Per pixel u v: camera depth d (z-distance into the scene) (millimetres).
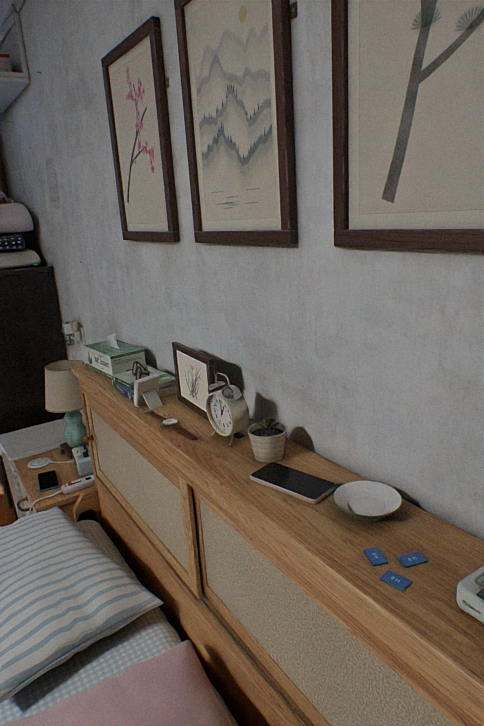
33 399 2728
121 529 1721
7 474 2515
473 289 689
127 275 1775
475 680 536
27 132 2542
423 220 720
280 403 1136
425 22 658
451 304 722
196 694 1011
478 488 746
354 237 821
